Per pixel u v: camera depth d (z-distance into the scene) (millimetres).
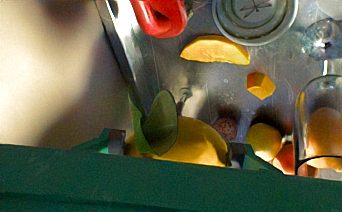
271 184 155
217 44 430
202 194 142
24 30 331
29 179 140
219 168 164
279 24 387
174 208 133
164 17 398
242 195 145
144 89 513
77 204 132
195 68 485
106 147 199
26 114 334
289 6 370
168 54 485
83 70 414
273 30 393
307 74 432
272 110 487
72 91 396
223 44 427
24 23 331
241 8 396
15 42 321
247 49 437
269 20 393
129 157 165
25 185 137
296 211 139
